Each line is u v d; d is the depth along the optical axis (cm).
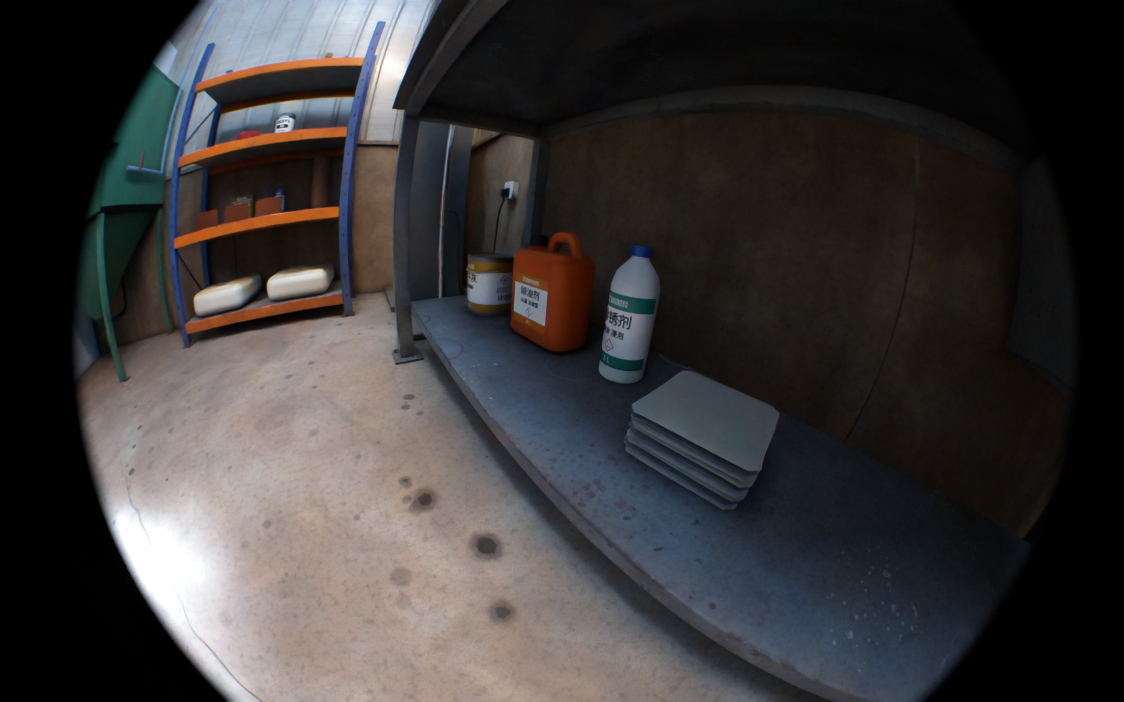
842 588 13.2
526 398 44.9
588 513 26.1
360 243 145.4
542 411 42.2
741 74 35.5
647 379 55.3
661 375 57.5
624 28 30.3
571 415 42.1
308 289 100.9
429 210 126.6
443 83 51.0
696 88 46.8
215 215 57.0
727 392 38.5
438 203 128.2
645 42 33.6
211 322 62.6
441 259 115.2
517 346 63.2
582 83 54.0
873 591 10.8
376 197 141.5
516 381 49.4
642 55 38.3
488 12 22.6
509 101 66.4
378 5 73.3
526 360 57.4
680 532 24.0
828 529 21.0
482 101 65.4
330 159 98.6
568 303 56.9
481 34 32.4
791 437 39.0
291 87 63.7
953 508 13.1
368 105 114.1
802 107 32.7
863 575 13.4
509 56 41.6
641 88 52.7
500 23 29.5
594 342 70.5
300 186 104.7
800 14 13.5
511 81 53.6
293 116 66.5
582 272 56.5
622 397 48.3
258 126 68.3
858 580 13.1
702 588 17.8
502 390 46.2
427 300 89.2
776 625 12.4
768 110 39.5
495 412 40.4
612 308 49.5
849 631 8.3
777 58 26.0
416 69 41.3
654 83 49.0
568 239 56.2
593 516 25.8
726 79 39.2
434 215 129.3
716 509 26.7
